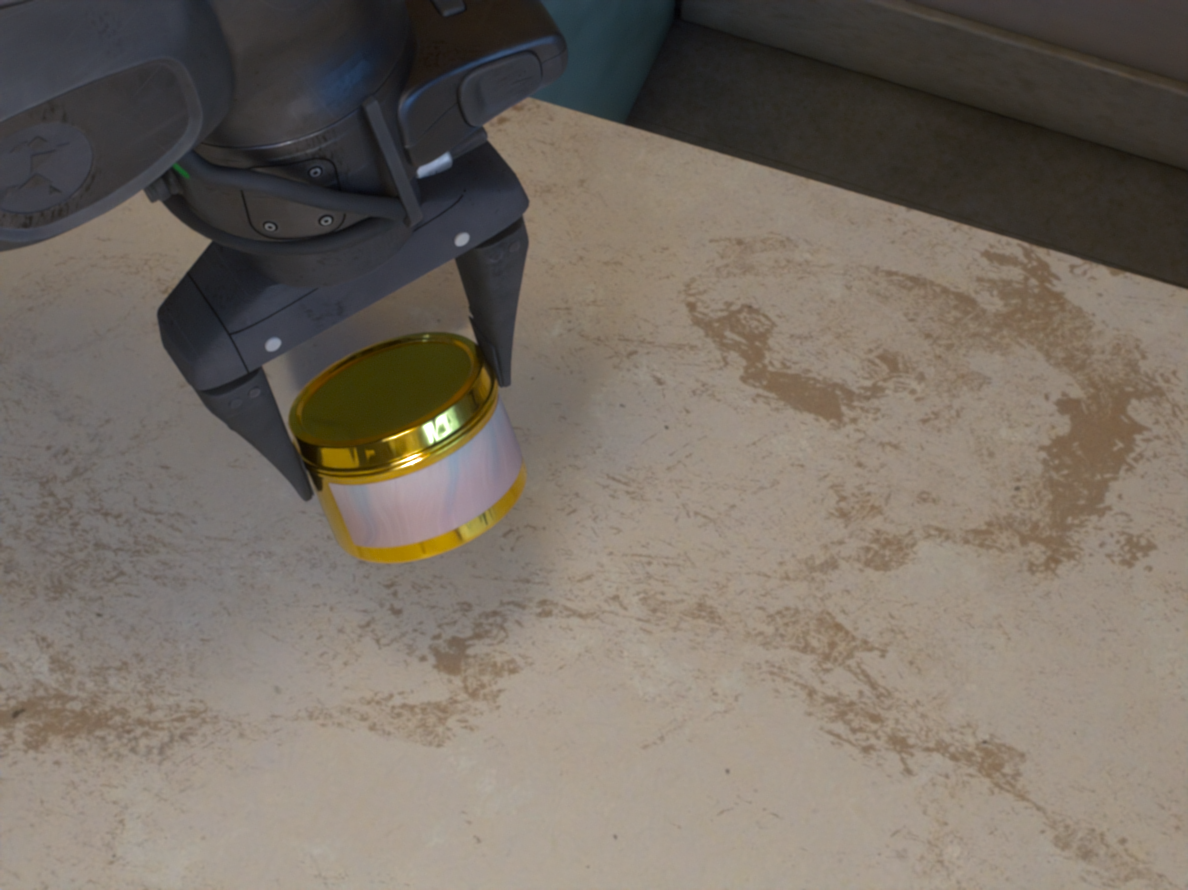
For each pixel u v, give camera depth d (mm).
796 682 1126
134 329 1211
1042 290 1236
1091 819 1097
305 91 858
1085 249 2183
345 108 868
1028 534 1167
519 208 986
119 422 1185
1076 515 1173
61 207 819
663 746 1109
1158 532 1169
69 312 1215
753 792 1100
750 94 2258
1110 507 1175
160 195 907
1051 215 2200
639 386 1202
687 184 1262
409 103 888
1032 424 1197
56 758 1099
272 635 1131
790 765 1106
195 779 1096
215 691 1117
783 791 1100
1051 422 1198
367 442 1017
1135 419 1200
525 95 923
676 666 1129
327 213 897
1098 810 1099
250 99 854
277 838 1083
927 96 2262
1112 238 2190
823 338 1218
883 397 1202
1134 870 1086
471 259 1002
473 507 1038
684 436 1189
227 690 1117
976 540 1165
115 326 1211
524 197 987
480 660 1128
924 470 1183
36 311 1215
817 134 2238
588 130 1277
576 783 1100
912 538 1165
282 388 1196
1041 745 1114
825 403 1200
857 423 1195
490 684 1122
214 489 1168
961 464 1185
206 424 1185
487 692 1120
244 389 976
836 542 1162
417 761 1103
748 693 1123
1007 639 1140
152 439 1181
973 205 2203
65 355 1203
